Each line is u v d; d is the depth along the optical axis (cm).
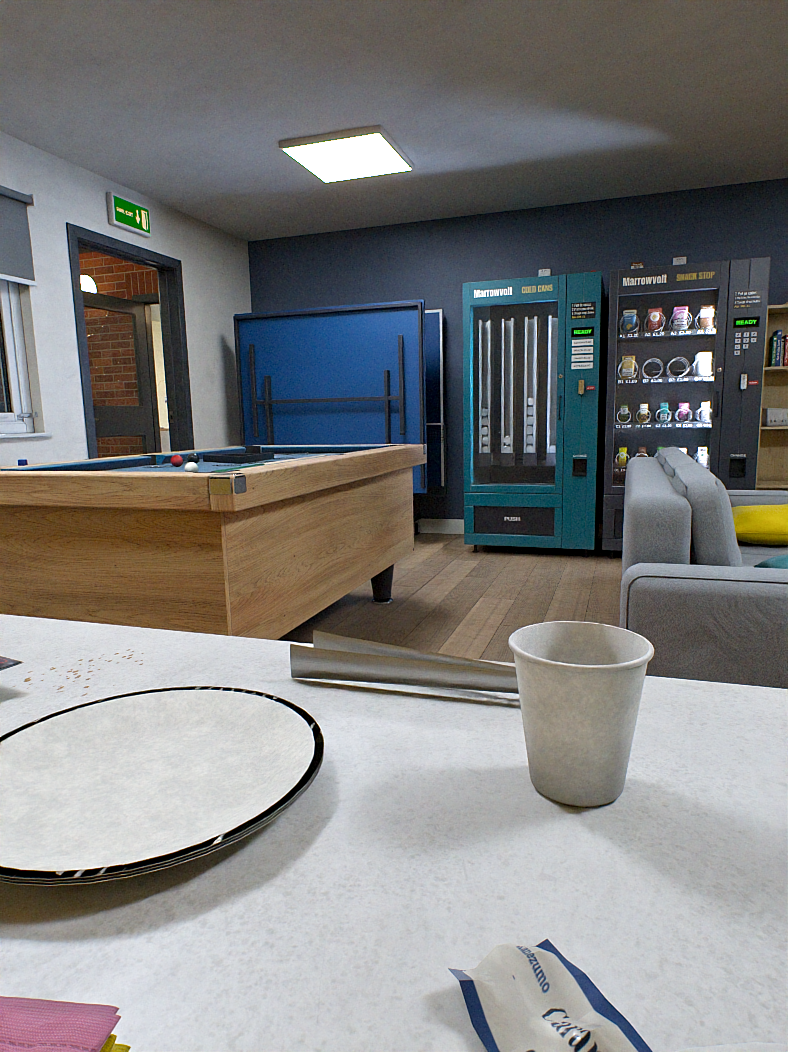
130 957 29.3
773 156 409.0
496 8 253.7
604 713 37.6
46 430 383.8
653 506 167.2
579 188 459.6
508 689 54.1
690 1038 24.9
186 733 49.1
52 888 33.7
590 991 26.3
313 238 558.3
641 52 287.1
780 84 318.2
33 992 27.6
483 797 40.9
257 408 529.2
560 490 448.2
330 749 47.2
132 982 28.0
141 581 202.4
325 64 291.1
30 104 321.6
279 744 46.0
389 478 324.3
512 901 32.1
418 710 53.2
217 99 320.7
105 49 275.6
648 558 169.2
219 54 281.3
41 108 325.9
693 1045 24.6
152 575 200.7
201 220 513.9
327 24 261.6
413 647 287.1
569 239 496.1
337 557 268.4
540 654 44.3
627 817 38.6
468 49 281.7
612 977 27.7
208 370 529.7
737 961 28.3
